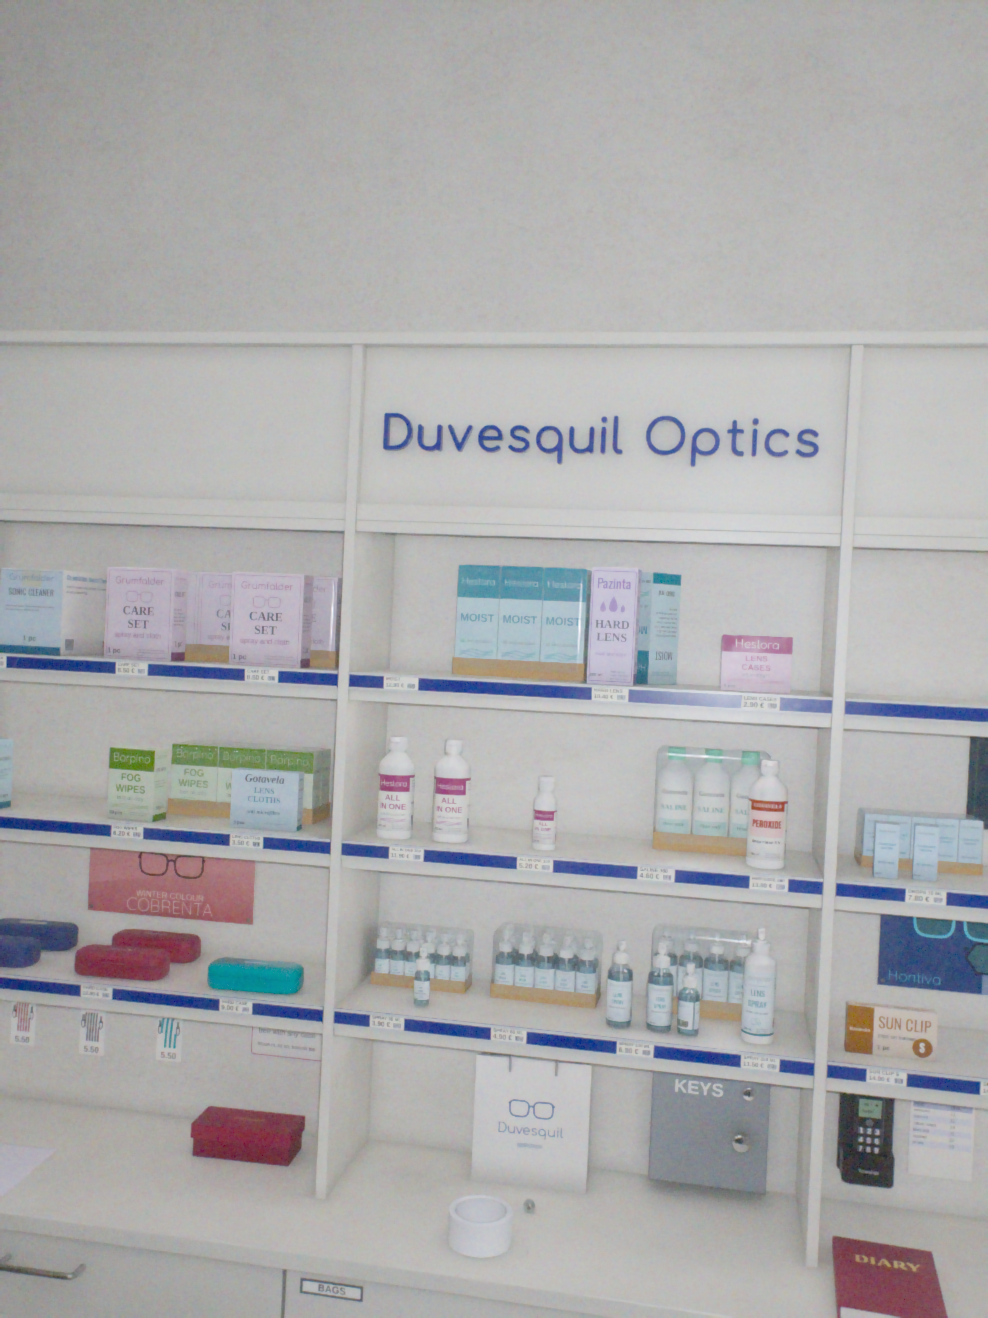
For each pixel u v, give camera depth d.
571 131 2.183
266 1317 1.871
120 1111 2.343
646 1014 1.977
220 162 2.306
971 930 2.060
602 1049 1.933
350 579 1.999
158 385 2.078
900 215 2.082
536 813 1.998
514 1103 2.098
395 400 2.002
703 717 1.901
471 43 2.215
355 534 2.001
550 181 2.191
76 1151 2.163
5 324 2.392
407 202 2.240
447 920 2.231
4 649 2.142
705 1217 2.021
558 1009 2.060
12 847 2.390
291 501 2.020
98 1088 2.362
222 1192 2.032
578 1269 1.838
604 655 1.954
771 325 2.123
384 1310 1.837
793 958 2.118
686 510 1.917
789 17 2.112
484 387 1.974
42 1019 2.382
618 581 1.948
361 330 2.259
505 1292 1.790
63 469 2.112
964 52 2.060
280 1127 2.158
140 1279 1.909
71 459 2.109
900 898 1.847
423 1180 2.107
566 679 2.074
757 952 1.939
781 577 2.114
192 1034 2.325
